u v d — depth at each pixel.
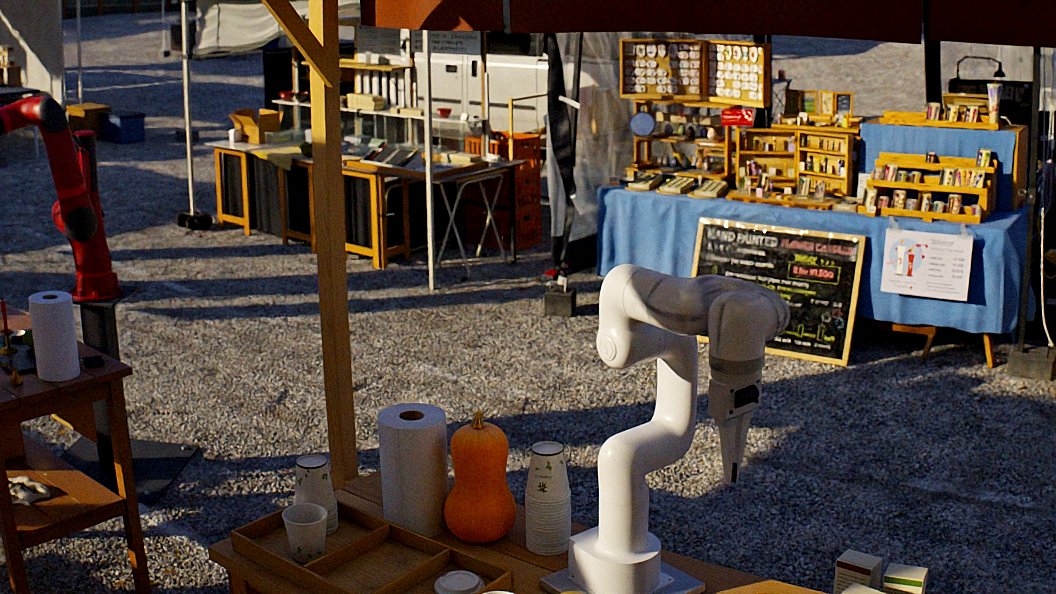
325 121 2.131
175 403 4.379
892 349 4.999
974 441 3.849
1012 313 4.565
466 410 4.441
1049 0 1.401
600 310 1.604
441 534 1.823
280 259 6.872
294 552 1.685
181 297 5.939
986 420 4.064
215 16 7.776
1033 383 4.382
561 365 4.990
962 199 5.054
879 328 4.963
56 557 2.966
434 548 1.725
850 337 4.835
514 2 1.946
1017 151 4.890
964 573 2.892
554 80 5.707
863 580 1.445
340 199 2.161
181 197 8.735
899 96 14.825
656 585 1.591
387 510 1.826
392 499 1.813
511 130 7.020
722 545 3.225
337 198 2.155
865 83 16.143
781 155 5.634
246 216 7.490
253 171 7.500
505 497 1.800
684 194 5.635
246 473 3.740
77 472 2.922
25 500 2.682
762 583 1.621
